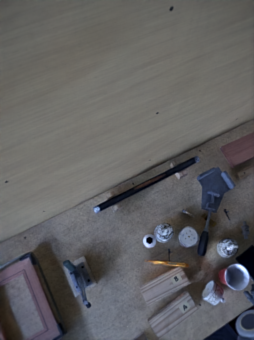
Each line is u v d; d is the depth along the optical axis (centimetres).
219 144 108.1
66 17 31.7
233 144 106.4
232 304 88.3
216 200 99.2
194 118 80.3
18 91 37.8
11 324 81.4
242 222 98.0
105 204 91.5
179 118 74.7
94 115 52.6
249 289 90.4
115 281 87.8
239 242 95.4
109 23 35.6
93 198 96.5
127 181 99.7
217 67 60.5
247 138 107.8
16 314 82.4
